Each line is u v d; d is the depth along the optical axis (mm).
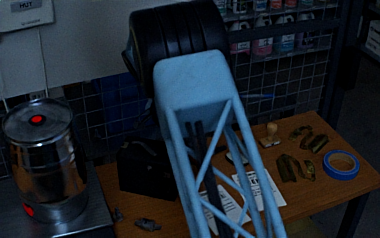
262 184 472
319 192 1221
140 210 1162
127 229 1110
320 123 1477
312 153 1354
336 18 1403
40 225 1031
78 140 990
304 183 1250
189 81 514
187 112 513
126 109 1440
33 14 953
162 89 512
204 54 530
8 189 1121
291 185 1244
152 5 1105
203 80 515
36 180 941
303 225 1566
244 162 1291
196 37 532
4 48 1008
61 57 1084
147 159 1130
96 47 1109
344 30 1440
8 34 993
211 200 490
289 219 1156
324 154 1351
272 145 1378
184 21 534
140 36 524
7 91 1072
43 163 920
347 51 1454
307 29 1373
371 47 3627
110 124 1455
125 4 1075
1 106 2831
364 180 1259
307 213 1177
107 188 1223
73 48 1084
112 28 1097
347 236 1412
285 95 1518
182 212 1160
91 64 1130
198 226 451
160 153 1149
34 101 1011
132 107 1444
